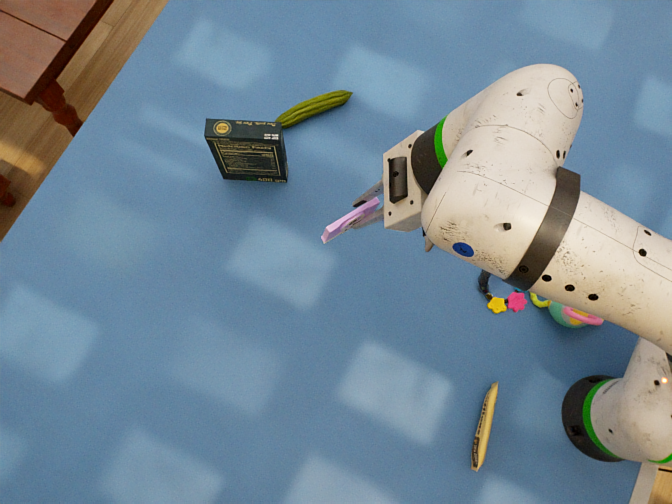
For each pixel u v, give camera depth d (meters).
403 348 1.059
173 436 1.012
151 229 1.121
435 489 0.991
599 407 0.909
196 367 1.046
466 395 1.036
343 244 1.115
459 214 0.482
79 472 0.994
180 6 1.267
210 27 1.253
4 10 1.220
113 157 1.163
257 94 1.207
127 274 1.095
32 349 1.053
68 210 1.130
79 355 1.051
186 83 1.213
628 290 0.461
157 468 0.997
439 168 0.639
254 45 1.241
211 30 1.250
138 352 1.053
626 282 0.460
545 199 0.471
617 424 0.850
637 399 0.824
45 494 0.984
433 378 1.044
